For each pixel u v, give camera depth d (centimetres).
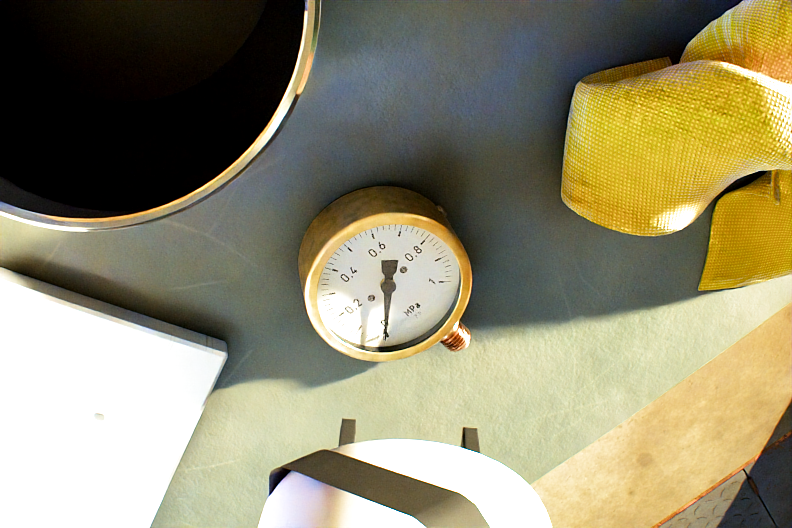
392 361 37.2
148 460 35.7
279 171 32.2
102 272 32.7
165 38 29.1
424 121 32.5
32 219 20.7
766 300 39.9
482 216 34.8
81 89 29.3
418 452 20.8
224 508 39.2
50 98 27.7
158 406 34.5
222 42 29.6
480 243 35.4
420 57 31.3
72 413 33.3
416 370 37.7
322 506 19.3
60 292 32.1
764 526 184.2
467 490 19.7
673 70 28.6
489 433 40.2
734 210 36.9
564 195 32.5
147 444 35.3
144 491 36.4
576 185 31.6
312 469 19.9
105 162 24.5
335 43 30.4
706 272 38.2
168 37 29.1
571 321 38.1
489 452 40.7
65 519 31.1
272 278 34.2
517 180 34.4
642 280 37.9
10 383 31.9
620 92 29.1
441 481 19.8
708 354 40.7
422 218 31.0
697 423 163.7
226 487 38.7
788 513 184.0
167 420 34.9
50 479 30.7
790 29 27.7
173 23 28.9
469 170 33.8
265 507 21.1
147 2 28.4
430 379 38.0
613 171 30.1
